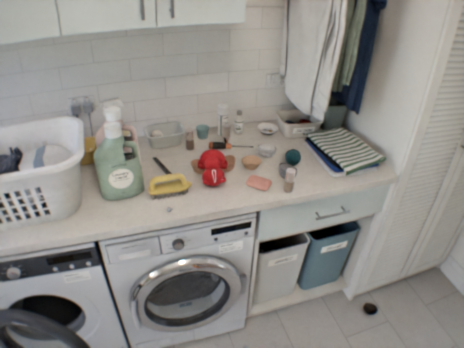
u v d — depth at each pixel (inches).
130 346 69.92
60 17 40.11
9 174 39.55
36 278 48.92
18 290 49.55
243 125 68.39
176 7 44.05
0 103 55.04
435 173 62.86
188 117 68.38
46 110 58.56
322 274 76.61
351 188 57.18
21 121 58.04
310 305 80.02
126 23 43.23
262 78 68.50
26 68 53.50
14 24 38.66
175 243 52.20
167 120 67.33
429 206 68.27
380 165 62.16
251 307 74.48
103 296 55.34
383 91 60.00
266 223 57.15
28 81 54.76
